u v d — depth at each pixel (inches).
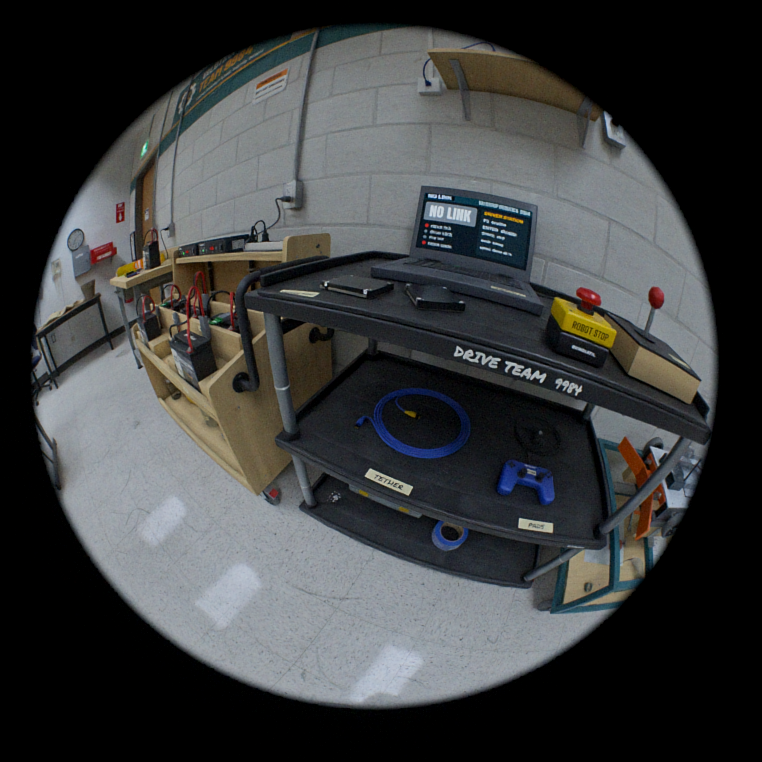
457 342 10.53
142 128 36.27
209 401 22.03
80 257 48.90
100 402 46.40
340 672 12.94
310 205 33.22
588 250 19.89
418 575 27.42
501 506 16.88
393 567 28.69
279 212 32.78
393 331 11.67
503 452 22.01
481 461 21.20
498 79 10.90
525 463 20.60
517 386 32.30
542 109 12.75
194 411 43.49
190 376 24.51
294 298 13.39
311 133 26.55
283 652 14.50
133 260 80.60
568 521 14.27
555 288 24.30
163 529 25.70
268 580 24.48
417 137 22.27
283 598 22.45
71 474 22.32
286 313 14.18
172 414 40.04
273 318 16.37
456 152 21.60
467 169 22.29
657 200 9.97
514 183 20.68
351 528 28.00
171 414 40.01
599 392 8.10
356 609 22.47
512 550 23.82
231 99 25.20
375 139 24.33
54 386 43.22
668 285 14.19
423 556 24.67
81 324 62.70
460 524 16.45
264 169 32.70
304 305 13.35
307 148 28.22
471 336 10.12
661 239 12.33
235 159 33.55
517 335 11.41
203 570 22.50
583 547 11.96
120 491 27.54
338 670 13.22
